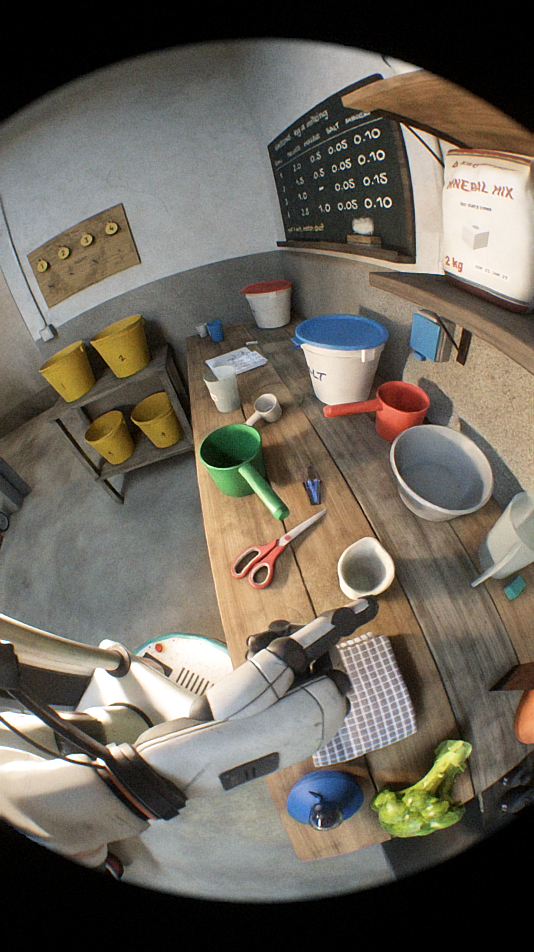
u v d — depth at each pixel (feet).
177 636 2.984
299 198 2.200
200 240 3.370
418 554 1.372
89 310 3.667
